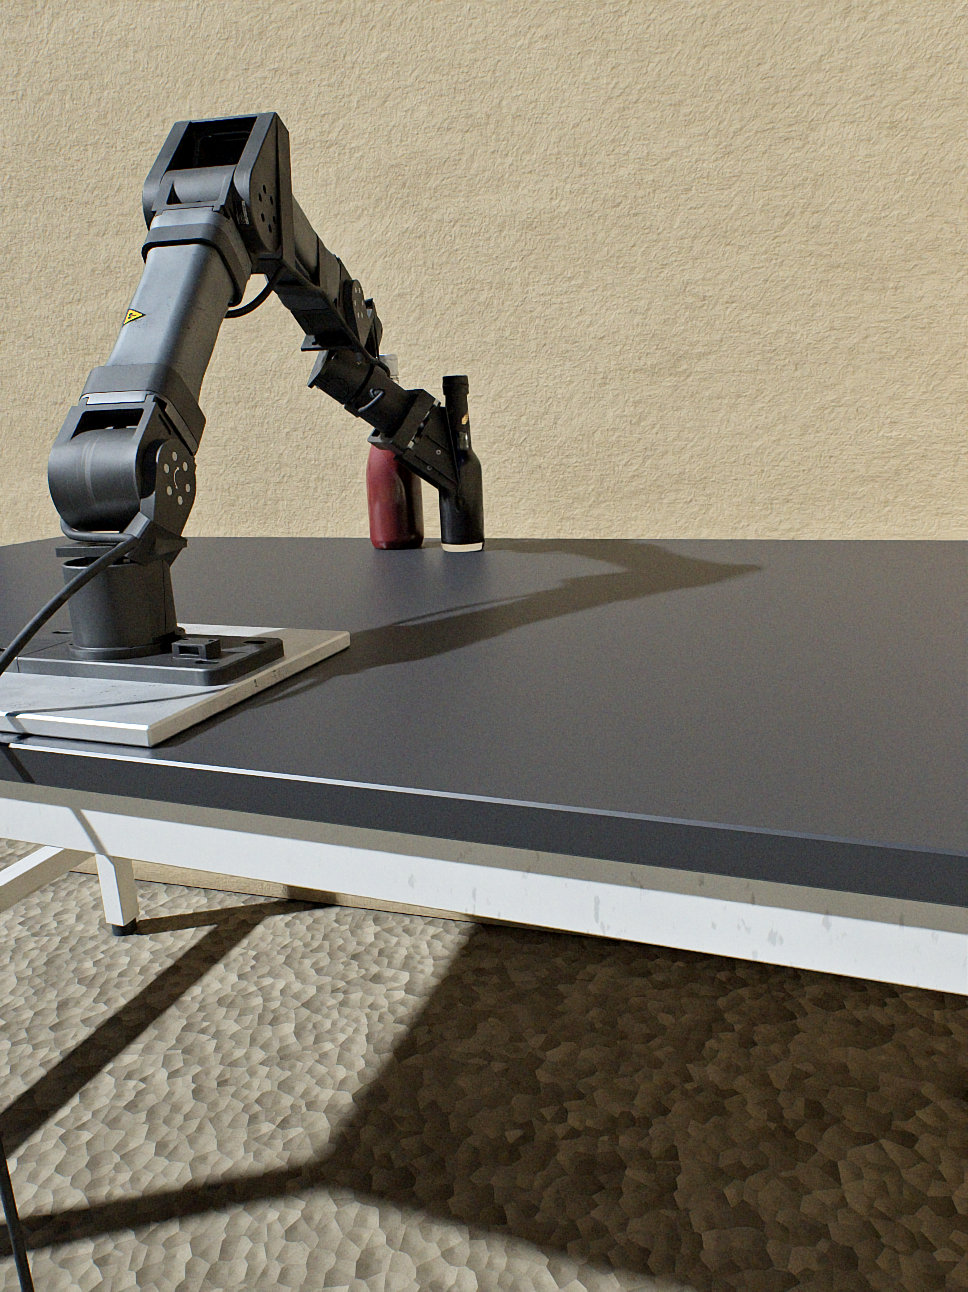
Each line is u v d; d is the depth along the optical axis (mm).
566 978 1378
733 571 846
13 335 1510
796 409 1189
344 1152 1063
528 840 351
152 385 535
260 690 509
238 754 413
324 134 1276
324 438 1394
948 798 336
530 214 1224
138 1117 1131
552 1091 1146
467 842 373
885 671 502
